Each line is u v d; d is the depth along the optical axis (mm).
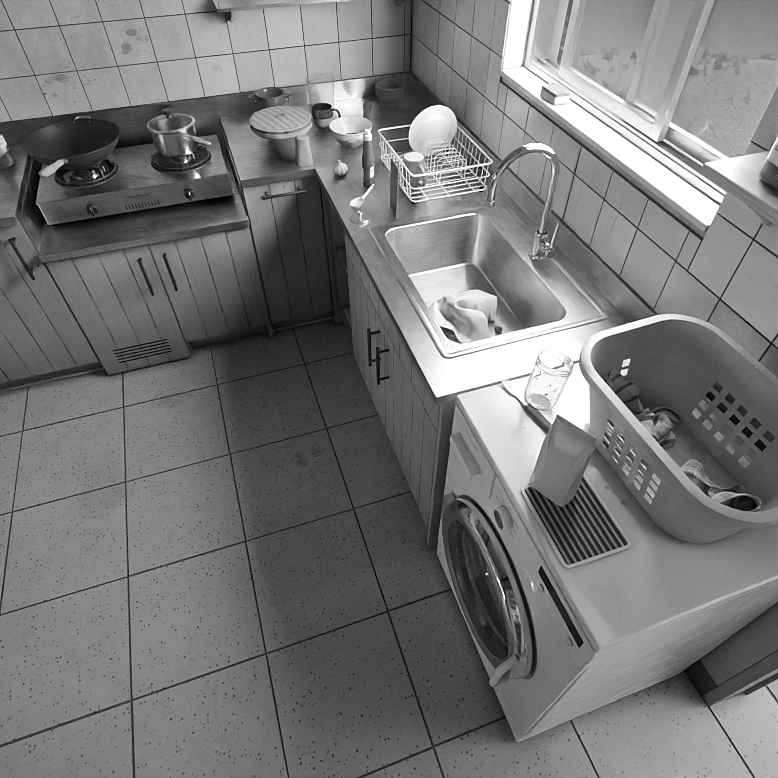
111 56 2136
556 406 1268
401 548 1946
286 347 2625
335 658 1704
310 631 1758
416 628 1764
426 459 1654
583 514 1079
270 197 2093
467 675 1672
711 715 1602
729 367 1107
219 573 1885
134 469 2166
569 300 1565
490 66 1875
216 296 2376
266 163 2118
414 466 1832
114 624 1772
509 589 1194
